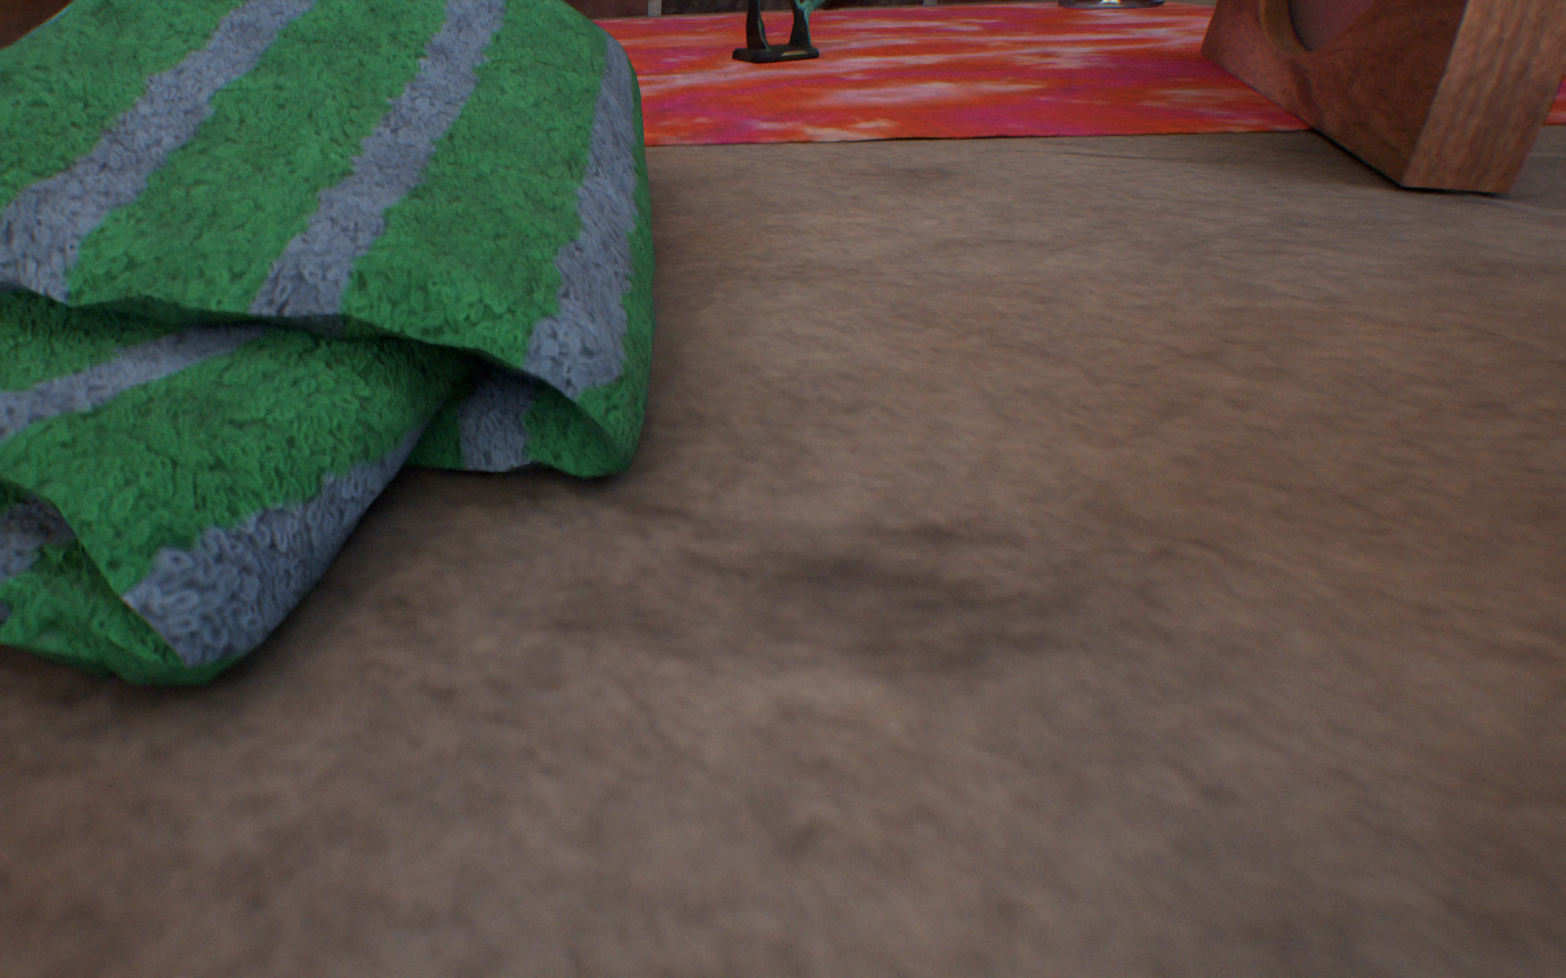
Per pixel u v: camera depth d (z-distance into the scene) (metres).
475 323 0.091
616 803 0.065
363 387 0.093
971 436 0.110
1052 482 0.100
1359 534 0.089
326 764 0.070
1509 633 0.076
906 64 0.402
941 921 0.056
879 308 0.148
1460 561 0.085
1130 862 0.059
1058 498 0.097
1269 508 0.094
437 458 0.106
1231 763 0.066
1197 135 0.252
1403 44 0.204
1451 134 0.186
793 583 0.086
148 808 0.067
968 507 0.096
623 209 0.131
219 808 0.066
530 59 0.154
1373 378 0.118
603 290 0.106
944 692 0.073
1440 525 0.090
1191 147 0.239
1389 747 0.067
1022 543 0.090
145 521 0.072
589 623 0.083
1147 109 0.284
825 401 0.120
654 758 0.069
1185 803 0.063
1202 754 0.067
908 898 0.058
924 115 0.292
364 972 0.055
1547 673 0.072
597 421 0.095
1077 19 0.544
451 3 0.159
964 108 0.298
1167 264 0.160
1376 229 0.172
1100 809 0.063
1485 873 0.058
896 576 0.087
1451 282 0.147
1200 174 0.214
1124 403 0.115
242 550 0.075
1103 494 0.097
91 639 0.072
